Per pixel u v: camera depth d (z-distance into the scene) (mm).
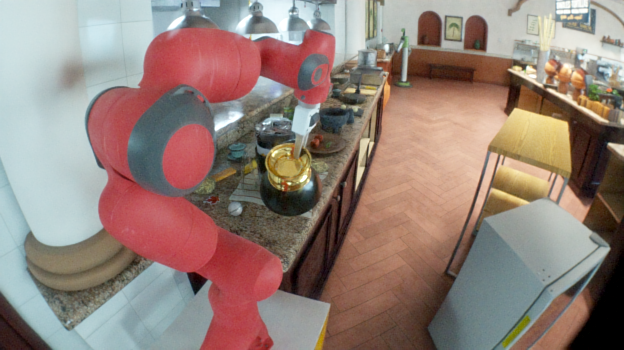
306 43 604
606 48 4725
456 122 4227
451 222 1963
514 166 2635
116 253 643
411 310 1258
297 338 580
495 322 636
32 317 505
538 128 1322
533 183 1537
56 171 530
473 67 7467
